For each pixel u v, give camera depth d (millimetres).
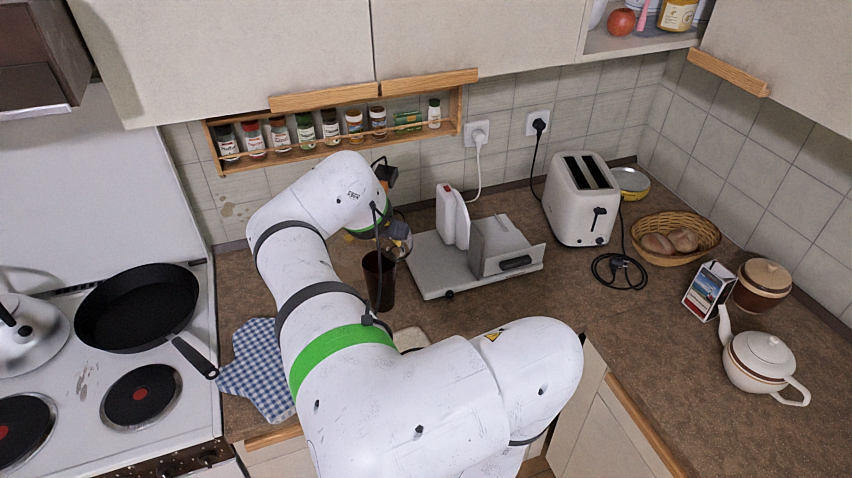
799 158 1274
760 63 973
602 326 1269
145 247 1335
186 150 1250
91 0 728
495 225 1521
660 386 1140
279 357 1161
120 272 1310
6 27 603
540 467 1875
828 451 1028
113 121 1116
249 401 1103
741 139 1419
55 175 1144
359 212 811
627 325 1272
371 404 444
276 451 1183
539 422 541
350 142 1352
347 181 769
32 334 1081
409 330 1239
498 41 997
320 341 516
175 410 1088
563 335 516
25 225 1189
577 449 1534
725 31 1029
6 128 1052
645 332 1256
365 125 1380
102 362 1179
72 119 1085
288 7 825
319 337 520
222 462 1122
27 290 1293
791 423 1074
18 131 1063
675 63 1581
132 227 1287
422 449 436
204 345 1218
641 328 1265
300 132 1277
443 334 1246
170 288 1335
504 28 984
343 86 918
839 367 1182
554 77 1500
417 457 434
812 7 862
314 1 833
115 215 1252
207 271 1403
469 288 1349
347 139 1369
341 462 425
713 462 1009
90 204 1213
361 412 440
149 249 1343
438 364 476
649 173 1797
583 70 1521
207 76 849
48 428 1046
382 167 998
